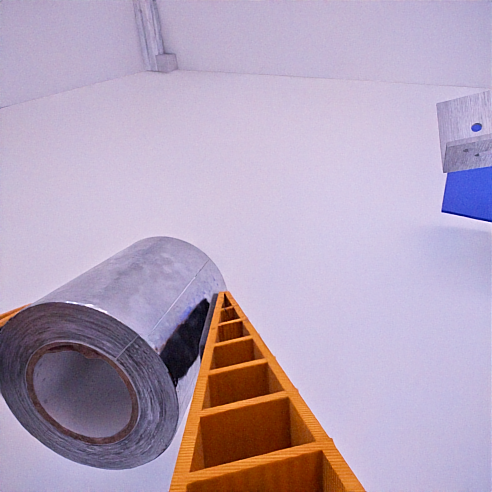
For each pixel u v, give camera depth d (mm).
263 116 482
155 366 67
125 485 120
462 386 145
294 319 178
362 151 361
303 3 628
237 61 756
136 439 73
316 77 690
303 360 158
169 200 291
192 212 273
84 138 436
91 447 77
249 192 296
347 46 631
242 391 53
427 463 122
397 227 243
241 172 331
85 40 693
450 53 561
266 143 393
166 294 80
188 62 820
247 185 307
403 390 145
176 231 251
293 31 664
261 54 720
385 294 190
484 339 164
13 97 606
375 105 504
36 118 526
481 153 174
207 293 97
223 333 71
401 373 151
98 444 76
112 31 741
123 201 293
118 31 754
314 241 234
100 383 90
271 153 368
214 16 726
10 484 122
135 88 679
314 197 284
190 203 285
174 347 71
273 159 354
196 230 251
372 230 242
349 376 151
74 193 309
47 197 305
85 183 326
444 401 140
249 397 53
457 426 132
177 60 833
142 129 457
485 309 179
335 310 182
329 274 206
